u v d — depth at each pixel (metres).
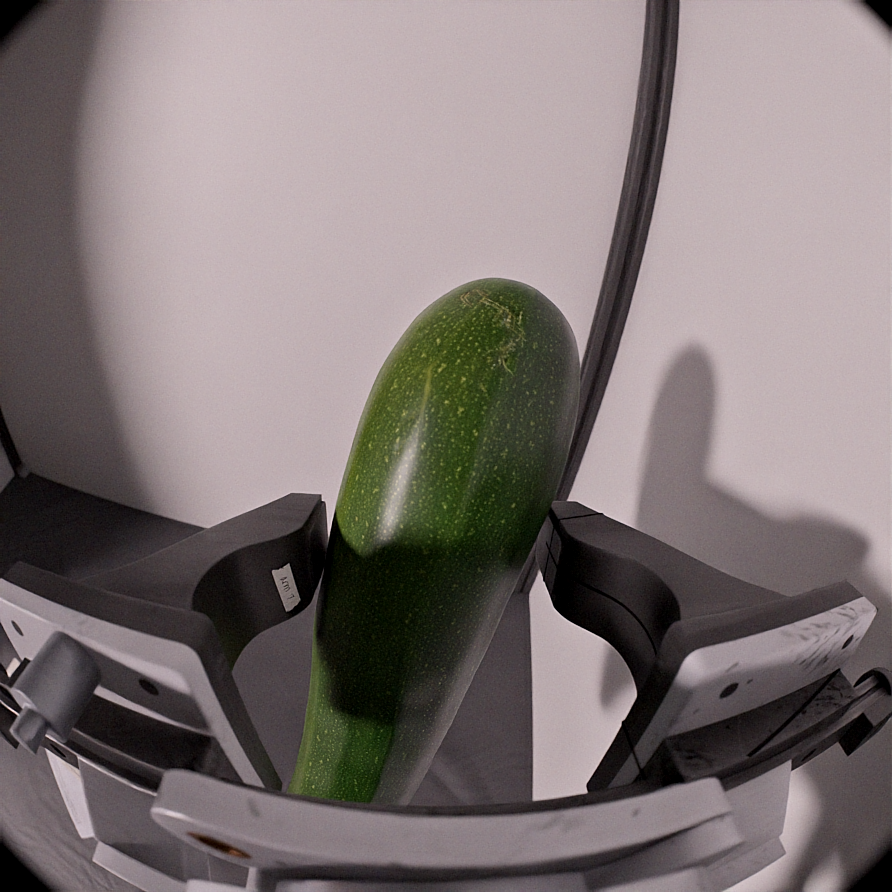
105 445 0.437
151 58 0.188
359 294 0.321
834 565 0.088
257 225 0.290
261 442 0.411
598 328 0.303
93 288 0.317
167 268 0.309
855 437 0.087
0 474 0.442
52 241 0.282
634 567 0.082
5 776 0.127
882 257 0.069
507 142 0.248
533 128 0.240
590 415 0.344
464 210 0.280
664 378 0.230
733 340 0.160
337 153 0.258
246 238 0.296
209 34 0.186
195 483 0.455
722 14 0.107
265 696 0.344
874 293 0.075
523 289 0.096
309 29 0.196
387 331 0.338
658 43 0.172
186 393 0.384
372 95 0.232
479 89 0.226
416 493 0.086
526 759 0.324
